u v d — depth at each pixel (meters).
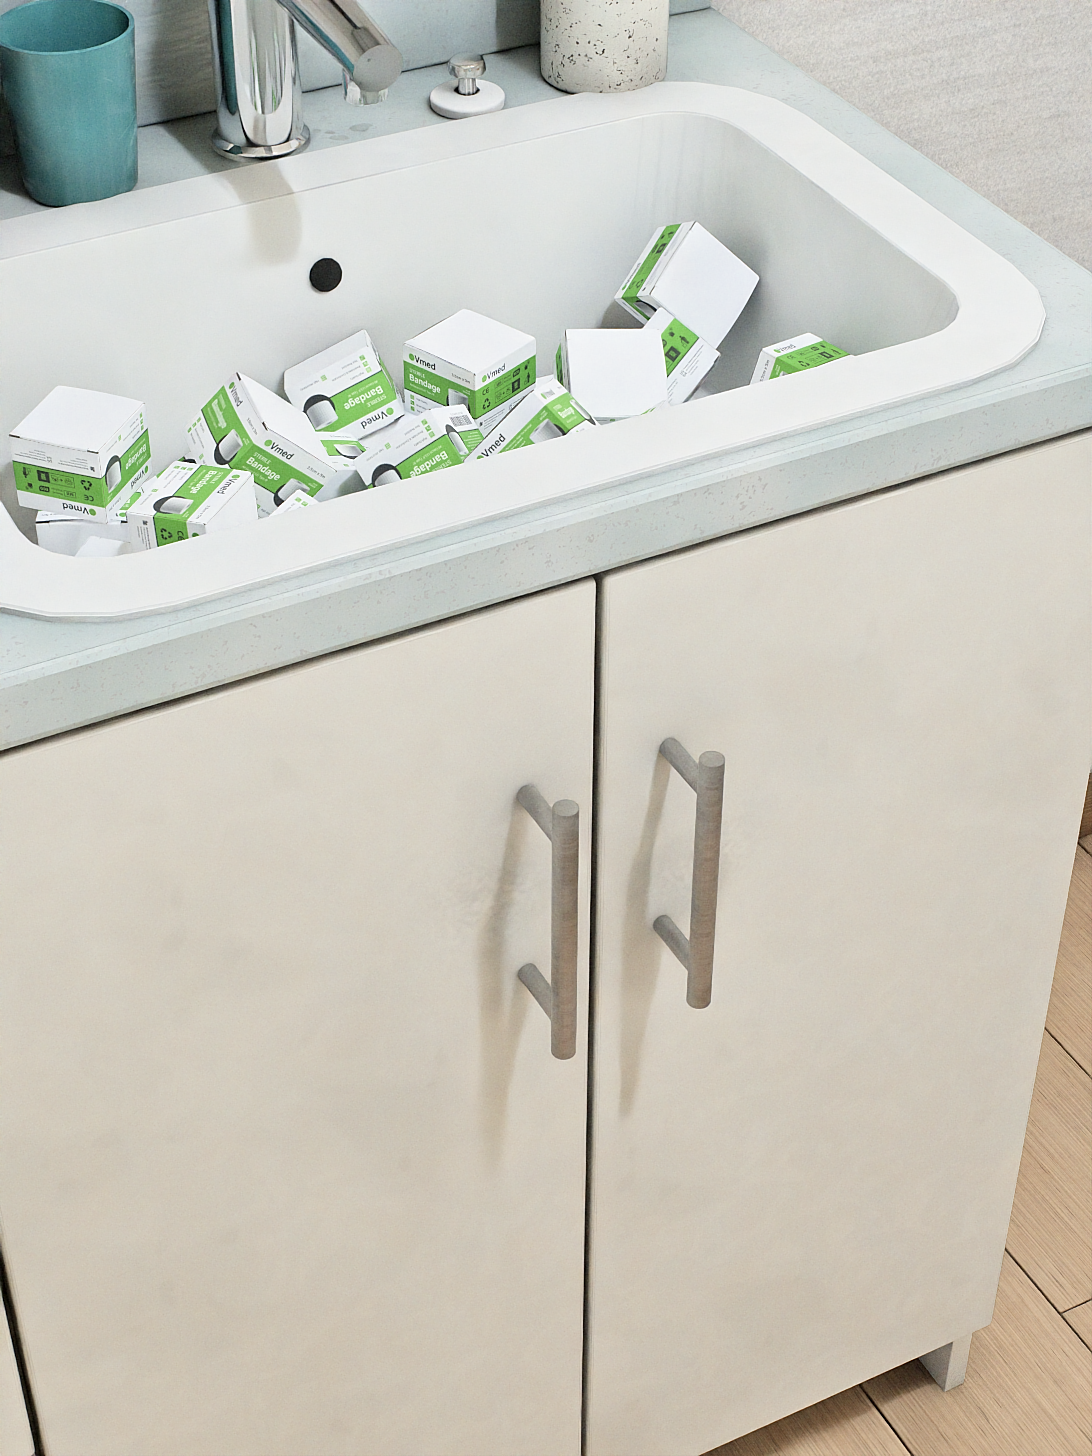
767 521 1.138
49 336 1.279
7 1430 1.254
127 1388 1.280
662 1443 1.553
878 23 1.591
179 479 1.180
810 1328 1.558
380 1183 1.281
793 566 1.168
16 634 1.011
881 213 1.291
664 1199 1.406
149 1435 1.310
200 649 1.026
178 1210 1.221
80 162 1.283
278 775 1.091
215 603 1.028
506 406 1.320
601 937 1.253
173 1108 1.179
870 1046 1.416
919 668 1.251
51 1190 1.171
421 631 1.085
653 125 1.388
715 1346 1.518
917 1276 1.583
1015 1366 1.745
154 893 1.096
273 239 1.314
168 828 1.079
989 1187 1.562
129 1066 1.149
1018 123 1.694
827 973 1.358
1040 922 1.425
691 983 1.240
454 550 1.061
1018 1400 1.722
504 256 1.379
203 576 1.036
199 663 1.030
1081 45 1.681
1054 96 1.695
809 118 1.380
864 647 1.223
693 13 1.504
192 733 1.055
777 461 1.119
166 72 1.366
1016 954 1.432
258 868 1.117
